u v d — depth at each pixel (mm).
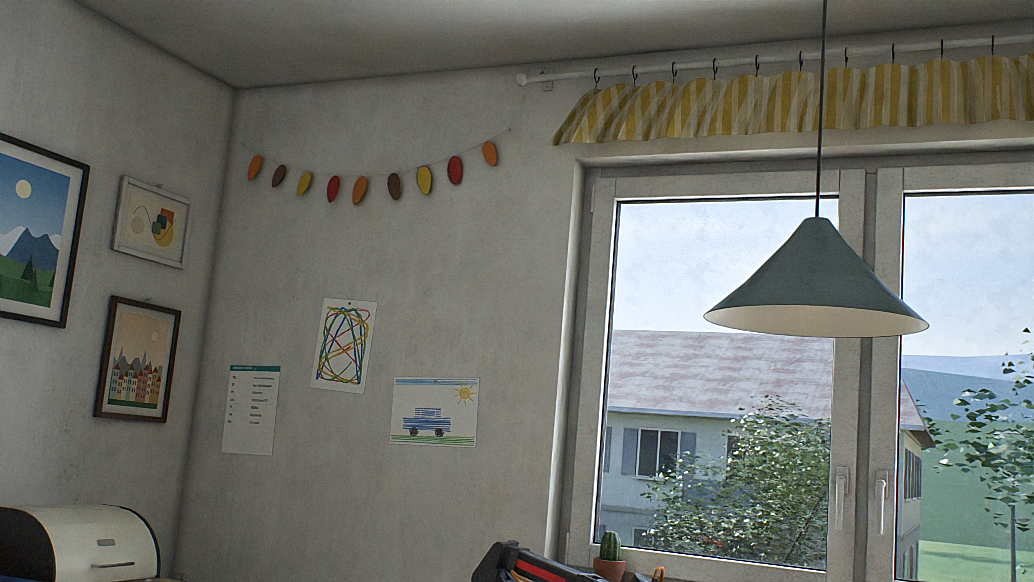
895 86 2633
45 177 2904
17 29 2822
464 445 3040
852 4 2604
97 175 3088
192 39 3220
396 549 3073
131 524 2871
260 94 3616
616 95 2965
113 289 3152
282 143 3535
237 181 3587
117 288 3166
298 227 3441
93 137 3072
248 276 3492
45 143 2913
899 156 2771
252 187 3555
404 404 3149
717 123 2808
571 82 3112
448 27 2960
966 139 2613
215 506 3376
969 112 2582
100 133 3097
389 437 3152
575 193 3068
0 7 2772
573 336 3068
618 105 2977
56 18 2942
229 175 3608
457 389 3083
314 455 3253
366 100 3419
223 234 3570
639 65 3029
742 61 2815
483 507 2981
